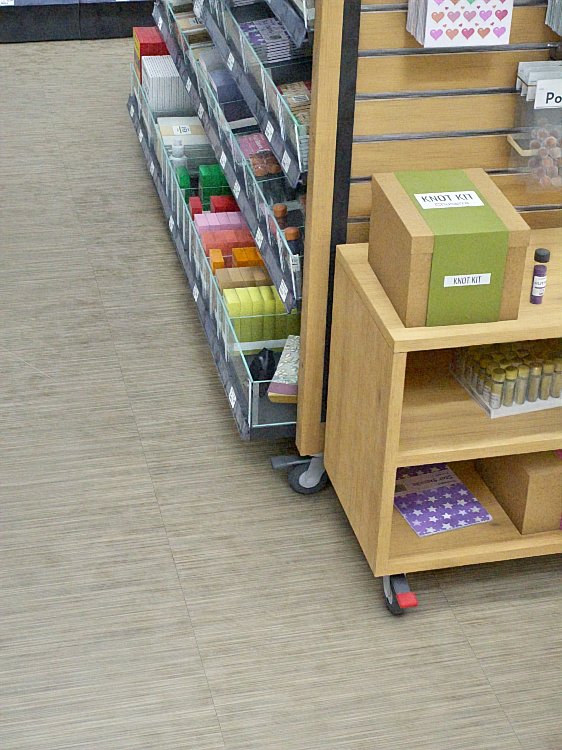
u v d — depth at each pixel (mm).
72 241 3749
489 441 2389
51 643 2439
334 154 2435
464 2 2243
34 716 2293
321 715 2315
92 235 3783
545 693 2374
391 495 2376
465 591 2590
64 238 3763
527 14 2390
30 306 3444
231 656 2426
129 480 2849
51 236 3770
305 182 2503
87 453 2925
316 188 2461
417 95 2434
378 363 2316
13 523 2719
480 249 2205
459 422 2435
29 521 2726
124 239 3769
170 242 3762
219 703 2331
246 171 3108
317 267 2541
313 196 2467
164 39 3928
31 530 2703
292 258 2657
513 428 2425
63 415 3042
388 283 2329
